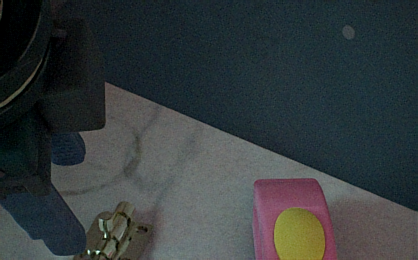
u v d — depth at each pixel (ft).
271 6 2.584
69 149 1.623
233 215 2.032
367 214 2.036
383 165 2.588
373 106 2.582
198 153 2.186
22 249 1.956
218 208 2.049
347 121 2.552
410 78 2.653
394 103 2.608
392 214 2.036
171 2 2.642
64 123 1.275
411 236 1.987
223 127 2.533
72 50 1.221
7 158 1.166
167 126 2.261
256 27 2.563
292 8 2.584
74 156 1.649
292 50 2.557
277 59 2.550
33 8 1.107
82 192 2.086
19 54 1.086
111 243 1.903
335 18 2.597
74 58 1.216
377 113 2.582
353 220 2.022
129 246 1.950
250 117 2.530
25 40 1.092
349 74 2.578
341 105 2.556
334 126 2.543
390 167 2.599
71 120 1.268
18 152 1.165
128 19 2.704
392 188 2.627
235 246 1.963
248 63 2.550
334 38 2.585
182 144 2.211
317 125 2.535
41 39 1.113
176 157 2.175
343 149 2.545
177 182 2.111
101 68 1.307
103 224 1.875
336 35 2.588
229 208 2.049
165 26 2.629
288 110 2.533
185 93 2.567
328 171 2.541
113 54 2.691
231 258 1.938
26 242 1.971
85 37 1.232
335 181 2.115
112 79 2.667
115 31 2.718
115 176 2.126
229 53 2.560
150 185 2.103
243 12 2.578
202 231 1.996
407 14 2.731
